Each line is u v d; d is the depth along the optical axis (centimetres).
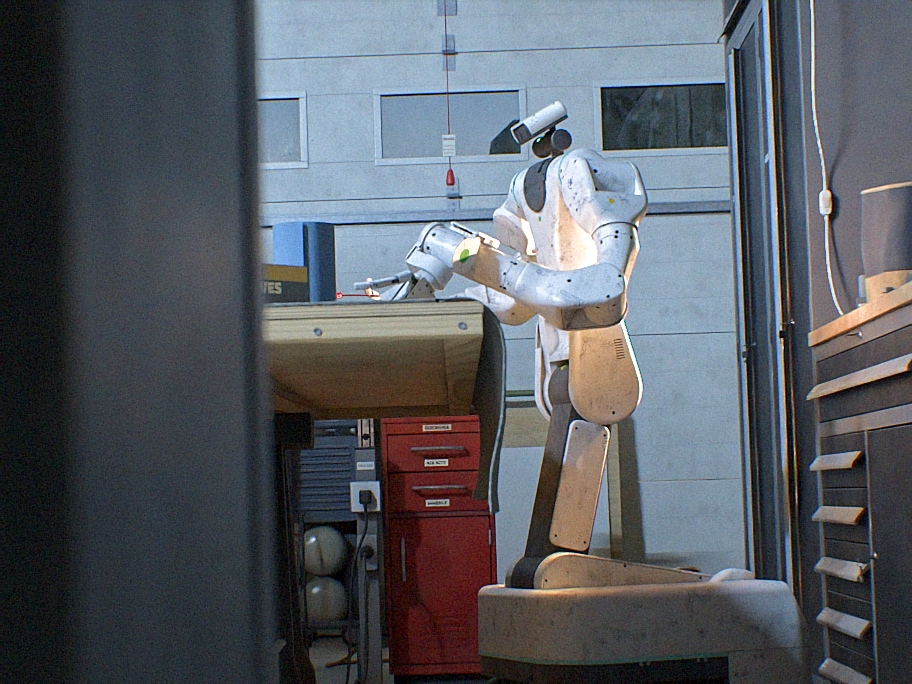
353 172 890.3
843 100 527.6
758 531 639.6
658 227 885.5
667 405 880.2
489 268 422.5
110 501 30.5
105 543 29.9
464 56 892.6
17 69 28.0
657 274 884.1
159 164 38.5
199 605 42.7
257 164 58.9
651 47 890.9
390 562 632.3
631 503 877.7
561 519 442.6
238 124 55.0
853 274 524.5
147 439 35.7
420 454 633.9
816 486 526.5
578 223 428.2
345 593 639.7
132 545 33.6
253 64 58.6
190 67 44.1
